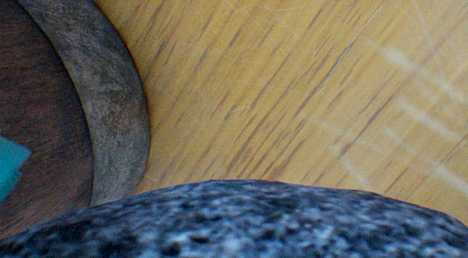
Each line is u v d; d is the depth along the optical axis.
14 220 0.158
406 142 0.168
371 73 0.168
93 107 0.181
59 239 0.072
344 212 0.074
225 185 0.081
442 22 0.157
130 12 0.198
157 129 0.203
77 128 0.176
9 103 0.159
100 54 0.190
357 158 0.175
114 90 0.190
